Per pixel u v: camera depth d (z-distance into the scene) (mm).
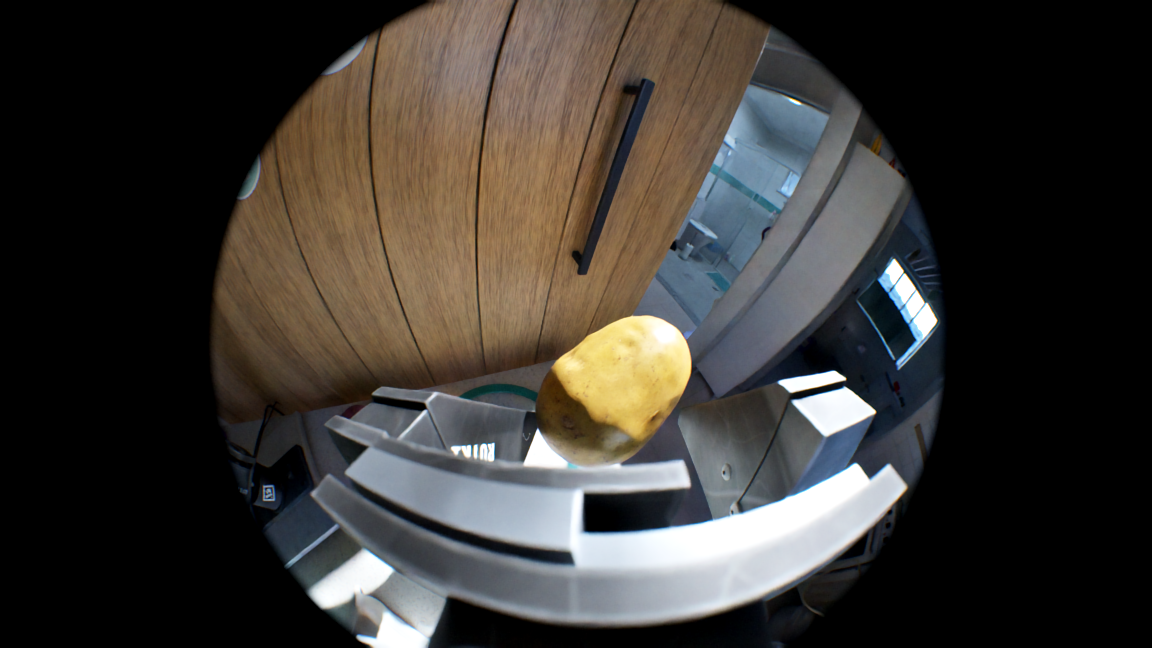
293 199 70
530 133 147
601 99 137
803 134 1292
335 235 122
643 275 374
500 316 313
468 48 64
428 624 99
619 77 119
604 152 185
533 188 193
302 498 116
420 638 72
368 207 127
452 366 349
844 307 1834
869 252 542
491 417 81
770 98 1078
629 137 153
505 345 368
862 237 427
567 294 337
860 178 319
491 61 81
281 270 97
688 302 2127
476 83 93
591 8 53
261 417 153
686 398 1392
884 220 289
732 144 1937
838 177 419
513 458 97
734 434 63
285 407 192
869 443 587
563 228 248
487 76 91
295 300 127
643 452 1104
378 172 111
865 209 363
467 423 65
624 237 291
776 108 1198
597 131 164
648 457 1091
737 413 62
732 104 151
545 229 237
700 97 143
